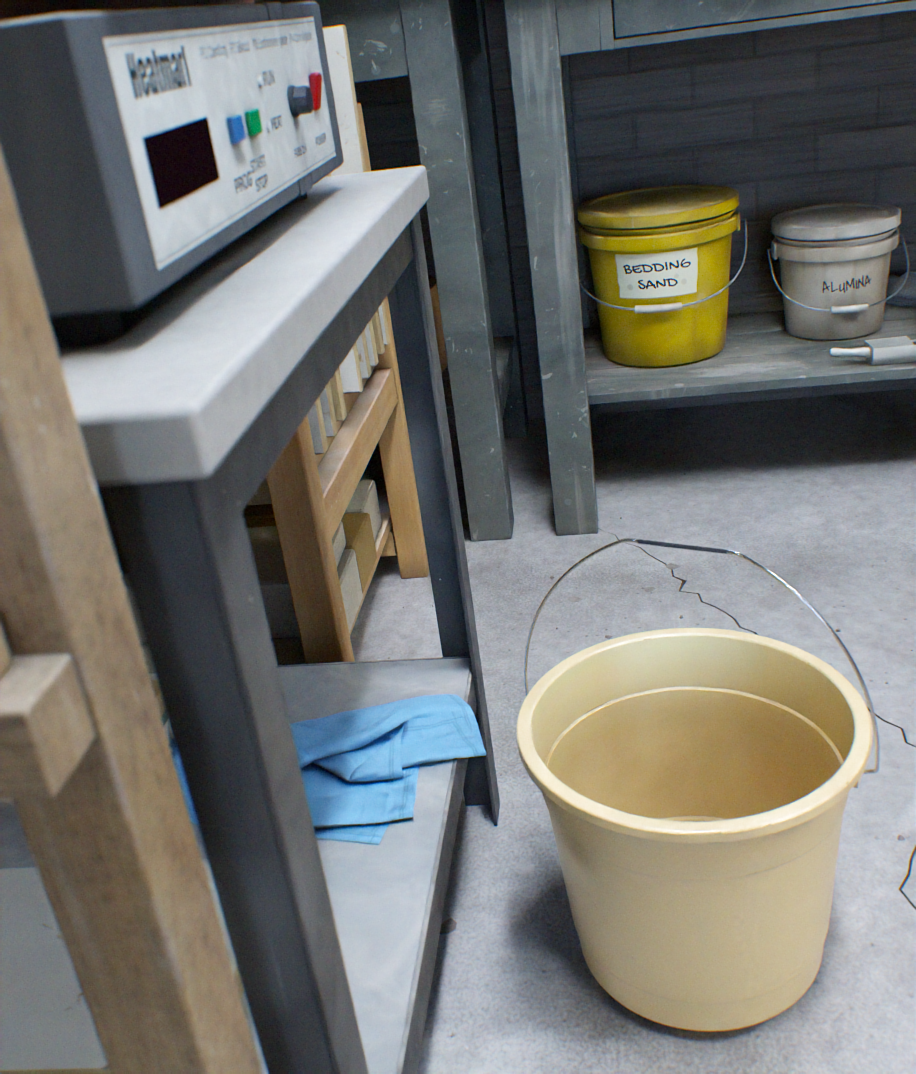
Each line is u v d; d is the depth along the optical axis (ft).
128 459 1.409
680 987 3.016
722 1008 3.043
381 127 7.194
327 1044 1.878
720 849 2.732
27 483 1.164
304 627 4.071
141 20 1.712
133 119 1.656
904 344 5.948
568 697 3.402
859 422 7.109
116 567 1.348
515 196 7.285
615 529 6.156
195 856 1.523
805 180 7.047
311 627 4.068
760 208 7.149
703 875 2.779
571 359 5.728
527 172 5.357
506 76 6.980
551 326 5.666
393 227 2.698
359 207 2.664
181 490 1.457
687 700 3.542
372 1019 2.535
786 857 2.793
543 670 4.963
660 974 3.017
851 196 7.057
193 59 1.917
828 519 5.941
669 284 6.052
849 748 3.030
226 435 1.470
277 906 1.754
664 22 5.026
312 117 2.677
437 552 3.741
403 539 5.832
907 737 4.226
